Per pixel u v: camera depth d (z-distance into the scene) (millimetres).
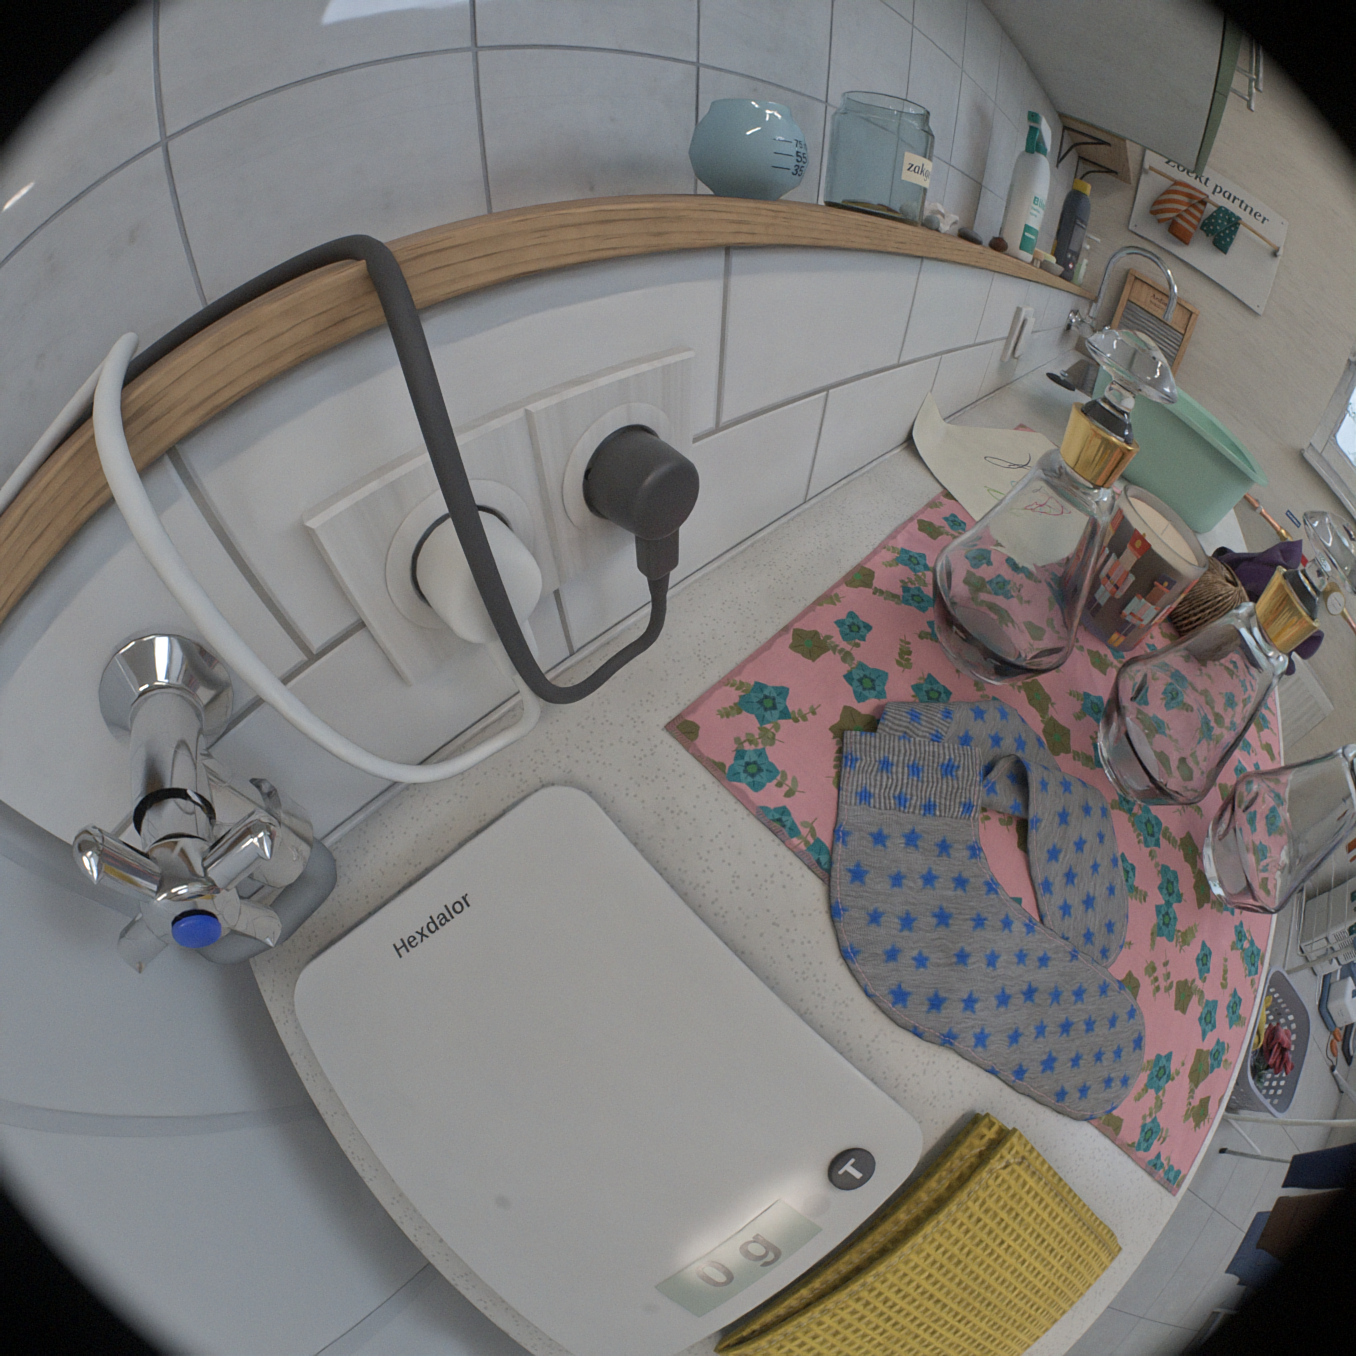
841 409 282
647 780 216
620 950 158
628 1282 78
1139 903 161
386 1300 58
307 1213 77
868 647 258
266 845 75
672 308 153
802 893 186
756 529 305
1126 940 152
